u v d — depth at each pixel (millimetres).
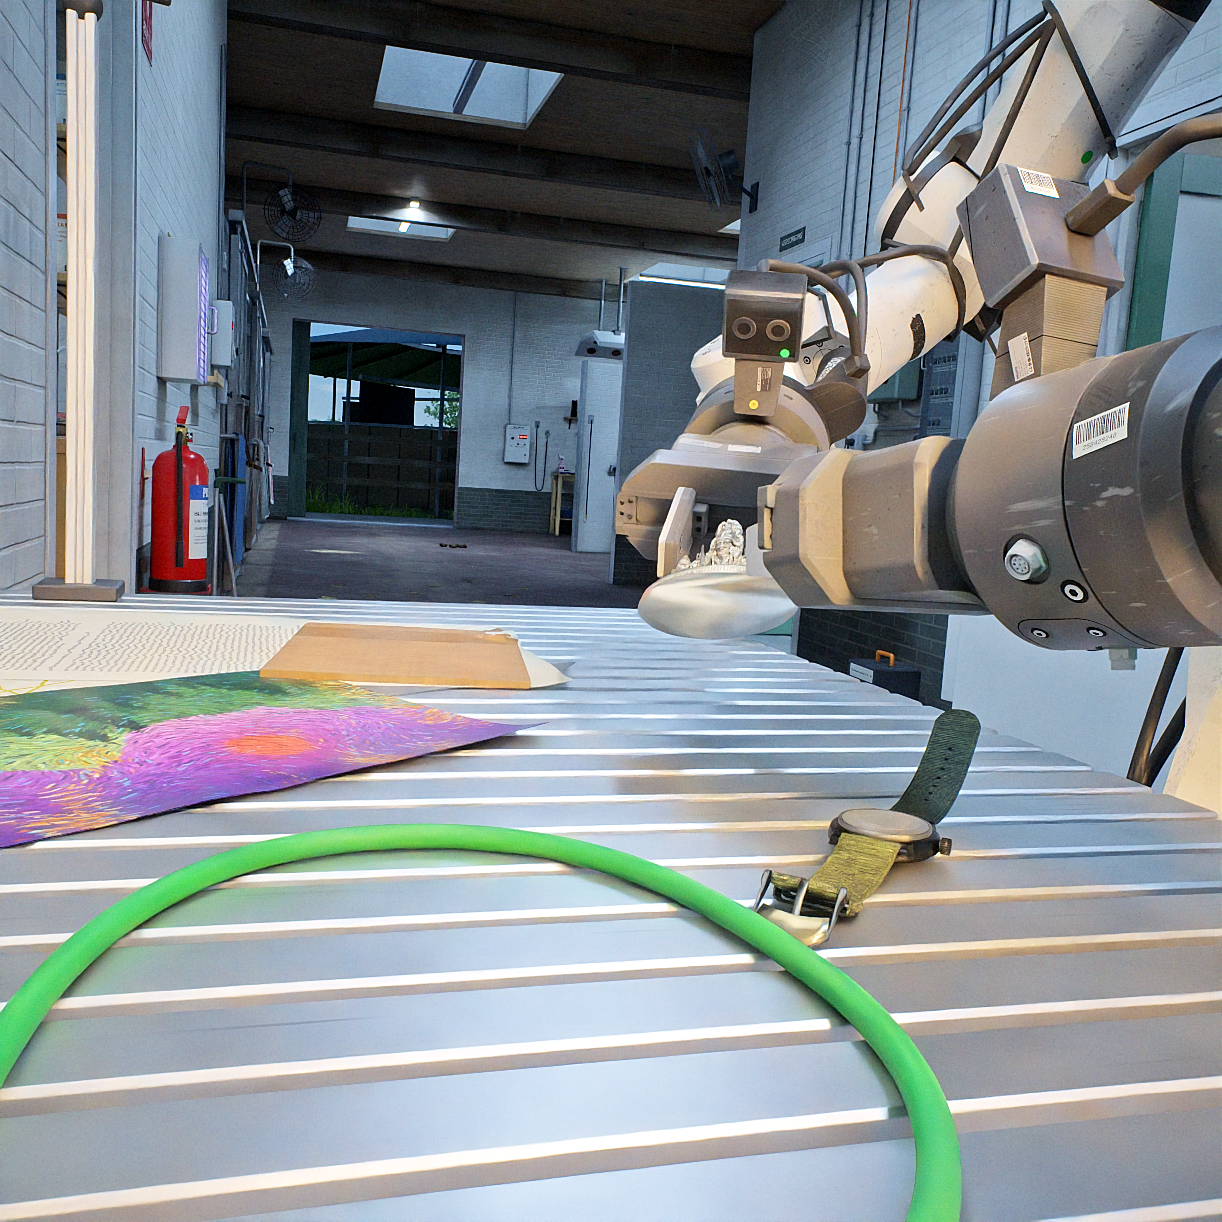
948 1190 201
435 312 17064
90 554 945
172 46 3744
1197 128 356
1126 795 517
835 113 6104
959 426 4719
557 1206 202
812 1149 224
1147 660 1581
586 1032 264
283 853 357
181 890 322
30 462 1892
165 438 3813
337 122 9674
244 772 457
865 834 401
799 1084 248
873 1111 240
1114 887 392
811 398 717
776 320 629
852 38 5947
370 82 8668
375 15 7064
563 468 17691
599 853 368
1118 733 1618
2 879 335
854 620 5703
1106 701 1633
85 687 592
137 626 809
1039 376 382
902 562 387
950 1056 265
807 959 294
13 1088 229
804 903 359
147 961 287
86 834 377
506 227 12591
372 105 9216
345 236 14635
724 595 541
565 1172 221
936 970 312
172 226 3855
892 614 5346
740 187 7084
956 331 905
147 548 3431
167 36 3605
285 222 9747
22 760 456
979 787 513
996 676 1789
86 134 908
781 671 801
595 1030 265
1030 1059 266
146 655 697
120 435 3005
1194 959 332
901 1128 241
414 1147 216
